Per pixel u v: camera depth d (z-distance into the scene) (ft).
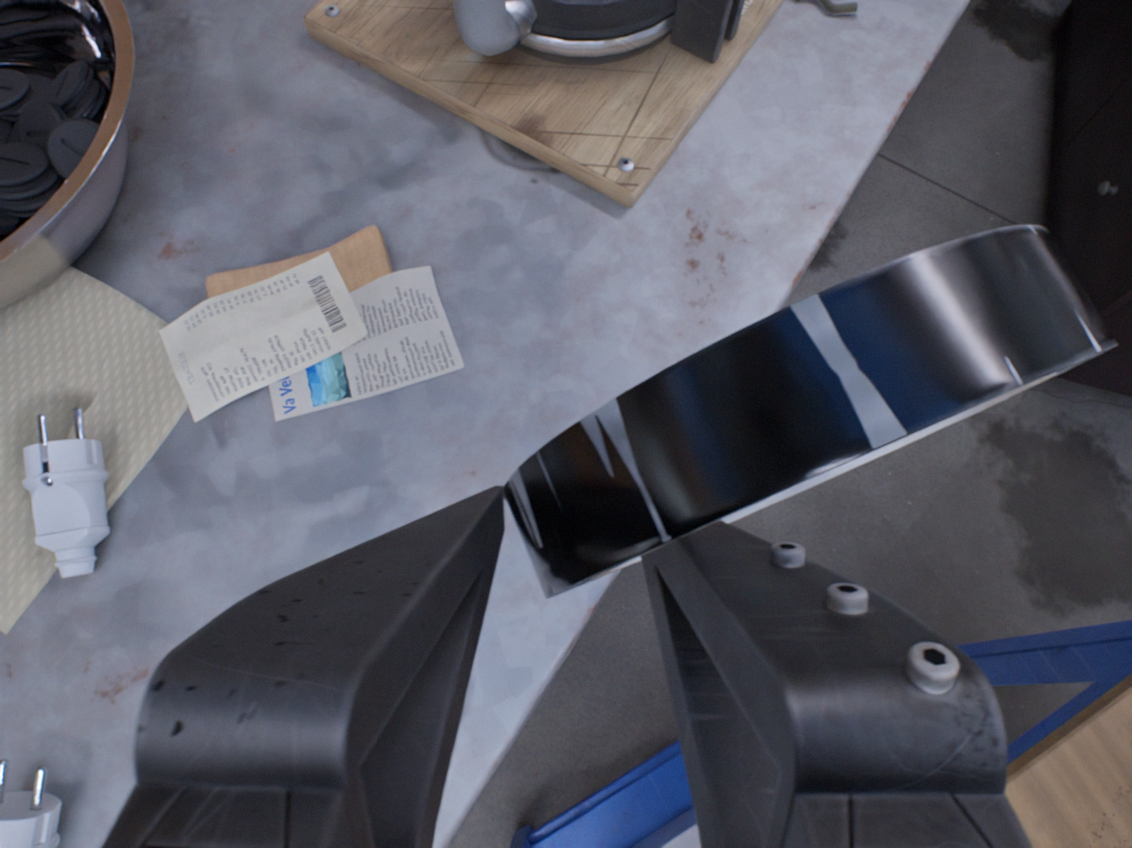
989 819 0.217
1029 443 4.543
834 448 0.299
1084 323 0.337
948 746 0.222
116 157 1.446
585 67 1.638
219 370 1.416
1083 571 4.284
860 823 0.216
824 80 1.709
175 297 1.505
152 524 1.350
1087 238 4.341
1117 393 4.661
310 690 0.229
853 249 4.990
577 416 1.428
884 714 0.224
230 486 1.375
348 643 0.252
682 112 1.599
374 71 1.704
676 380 0.323
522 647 1.286
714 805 0.323
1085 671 1.543
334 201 1.585
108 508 1.355
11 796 1.149
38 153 1.510
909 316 0.307
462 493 1.375
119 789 1.203
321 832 0.214
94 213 1.435
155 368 1.448
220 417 1.420
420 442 1.407
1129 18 4.476
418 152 1.629
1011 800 1.115
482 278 1.526
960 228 5.057
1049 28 5.682
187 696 0.228
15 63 1.664
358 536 1.347
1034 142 5.310
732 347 0.314
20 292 1.413
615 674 4.076
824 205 1.594
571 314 1.500
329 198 1.587
